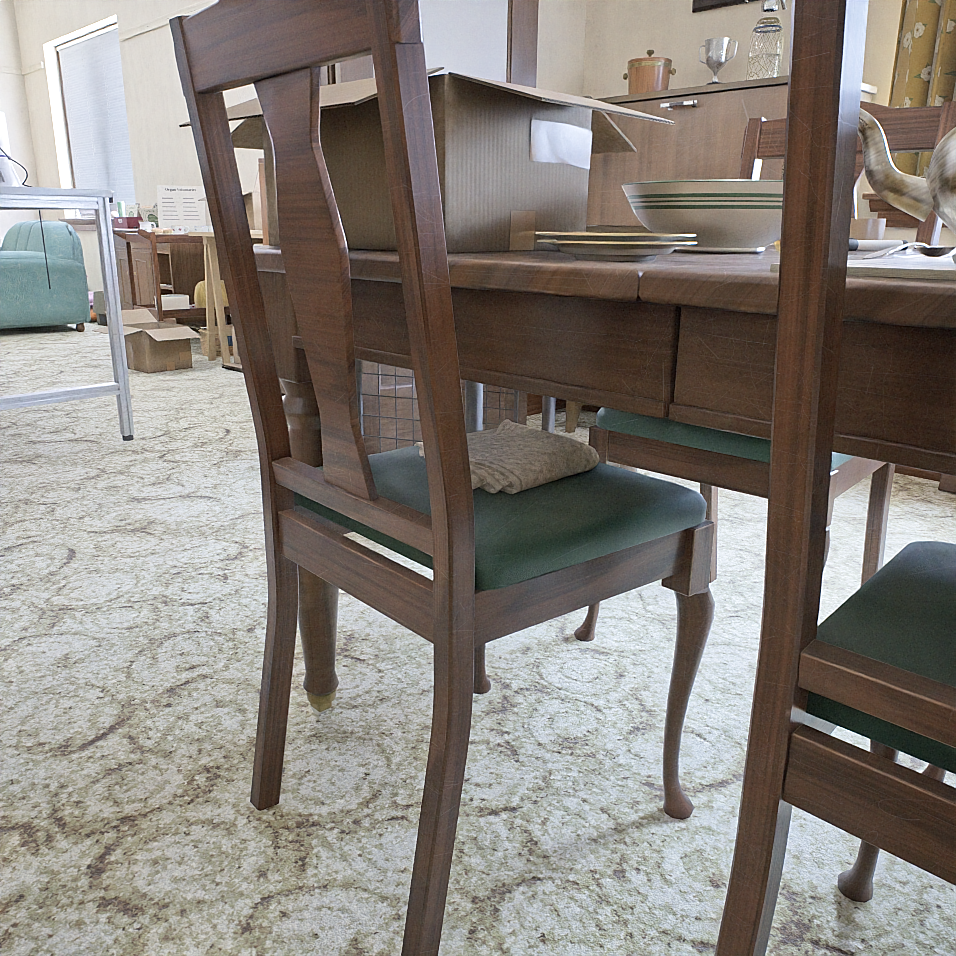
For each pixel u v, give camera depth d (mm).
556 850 1108
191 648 1623
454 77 929
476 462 1028
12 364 4798
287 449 1071
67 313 6080
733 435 1361
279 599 1114
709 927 989
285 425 1061
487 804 1194
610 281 694
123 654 1598
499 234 1034
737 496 2573
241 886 1043
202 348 5173
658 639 1676
